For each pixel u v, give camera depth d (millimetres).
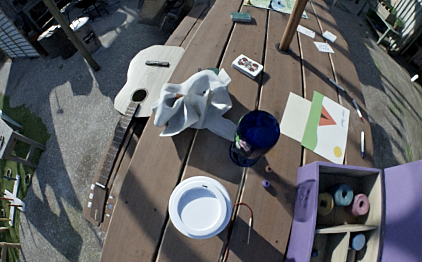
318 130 402
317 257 262
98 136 1201
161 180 358
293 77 484
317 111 428
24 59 1966
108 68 1542
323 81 480
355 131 399
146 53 845
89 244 829
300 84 472
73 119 1279
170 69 780
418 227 127
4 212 793
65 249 780
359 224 269
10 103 1458
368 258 201
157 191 347
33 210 879
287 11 682
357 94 459
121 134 624
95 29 1983
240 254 286
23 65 1866
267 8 685
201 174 364
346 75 497
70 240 821
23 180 990
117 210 325
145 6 1333
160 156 383
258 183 352
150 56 831
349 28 1977
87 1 1895
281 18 649
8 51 1739
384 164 1024
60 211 913
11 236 707
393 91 1401
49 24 2548
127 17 2038
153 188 350
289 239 302
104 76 1490
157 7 1394
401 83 1481
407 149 1059
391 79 1497
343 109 430
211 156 382
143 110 682
